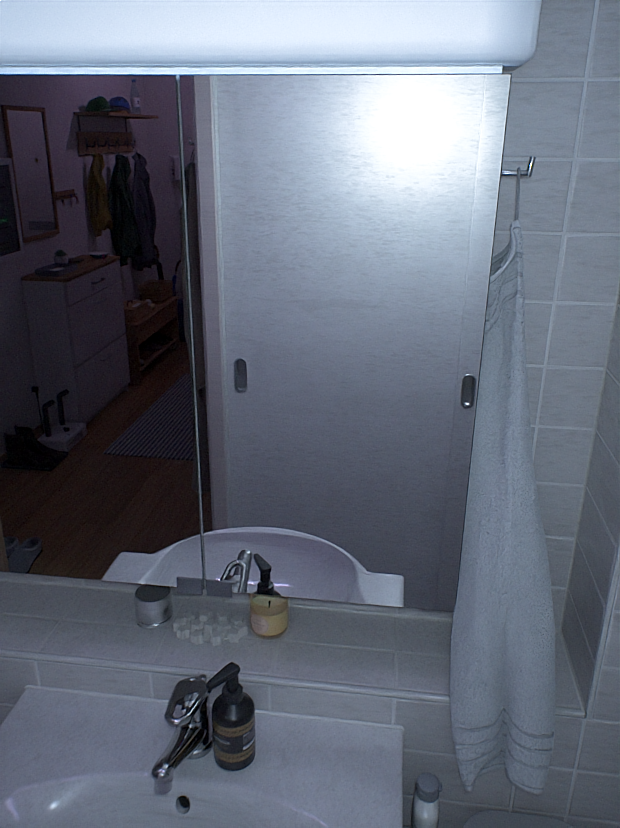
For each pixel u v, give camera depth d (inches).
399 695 44.03
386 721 44.94
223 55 33.14
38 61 34.49
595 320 41.60
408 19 31.59
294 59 32.85
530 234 40.37
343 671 45.77
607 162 38.49
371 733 44.43
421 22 31.56
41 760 42.40
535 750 40.39
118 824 41.75
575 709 42.95
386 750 43.22
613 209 39.29
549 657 39.73
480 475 40.05
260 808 40.22
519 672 40.12
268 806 40.09
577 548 46.55
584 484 45.41
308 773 41.65
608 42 36.46
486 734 41.23
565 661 46.84
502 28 31.23
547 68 37.24
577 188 39.14
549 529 46.93
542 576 39.50
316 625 50.01
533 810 45.99
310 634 49.11
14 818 39.52
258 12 32.29
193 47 33.19
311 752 43.04
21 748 43.21
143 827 41.98
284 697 45.36
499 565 39.27
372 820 38.86
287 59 32.89
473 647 40.67
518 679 40.23
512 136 38.63
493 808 46.38
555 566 47.87
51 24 33.67
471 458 40.33
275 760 42.48
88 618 50.56
